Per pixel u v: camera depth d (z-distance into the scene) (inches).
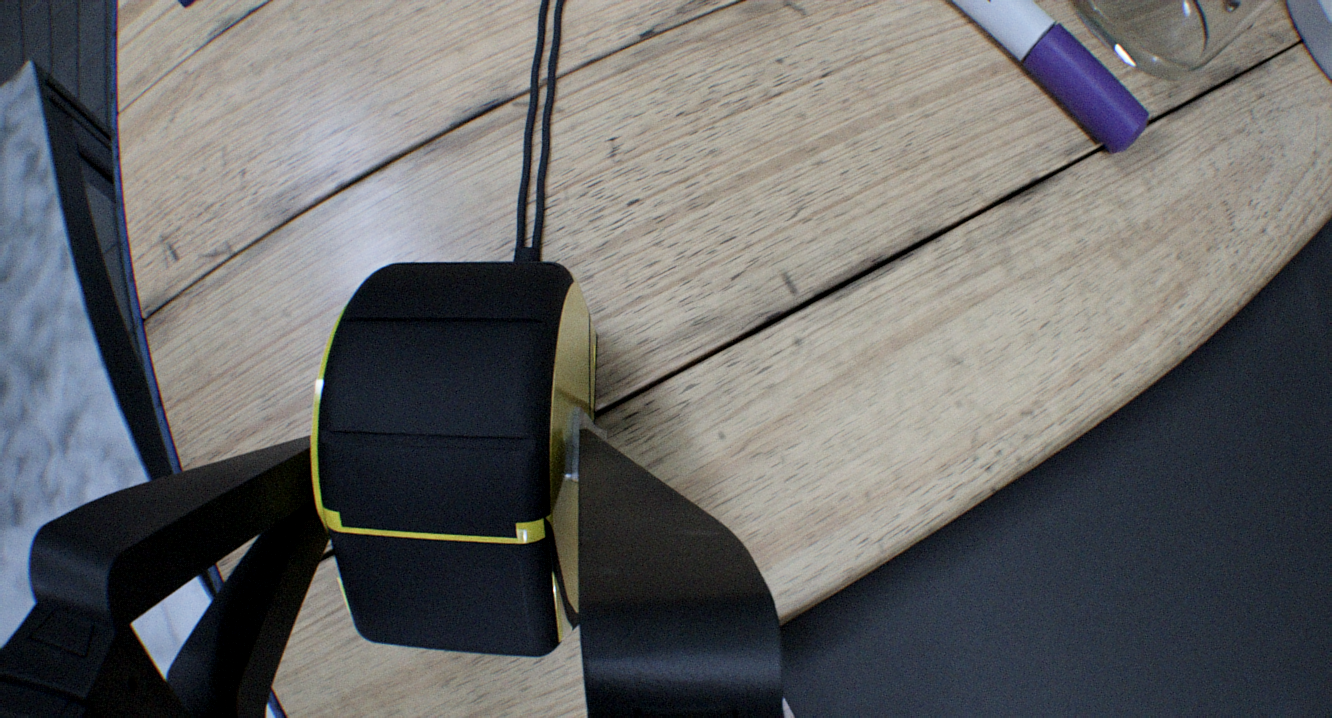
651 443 7.61
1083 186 8.37
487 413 4.56
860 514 7.51
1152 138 8.58
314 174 8.12
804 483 7.56
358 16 8.60
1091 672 7.03
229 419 7.51
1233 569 7.26
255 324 7.74
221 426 7.48
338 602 7.16
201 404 7.53
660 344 7.81
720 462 7.59
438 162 8.17
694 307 7.90
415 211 8.05
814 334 7.88
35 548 2.66
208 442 7.44
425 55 8.47
